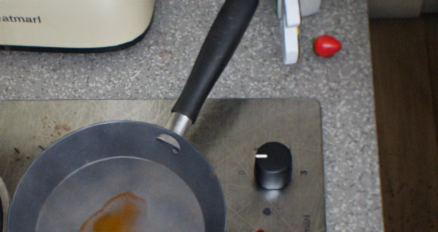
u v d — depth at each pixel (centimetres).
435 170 201.3
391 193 199.8
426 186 199.8
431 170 201.4
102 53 108.0
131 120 97.6
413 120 207.5
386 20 220.7
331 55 103.5
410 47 216.5
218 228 91.9
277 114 101.2
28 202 95.9
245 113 101.7
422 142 204.7
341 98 102.1
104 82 106.1
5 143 102.9
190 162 96.0
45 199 97.4
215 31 98.6
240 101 102.4
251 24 107.9
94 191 97.5
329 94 102.5
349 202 96.2
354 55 104.5
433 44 216.3
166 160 97.7
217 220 92.5
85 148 98.4
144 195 96.7
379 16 220.4
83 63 107.6
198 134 101.0
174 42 107.8
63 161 98.0
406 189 199.9
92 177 98.3
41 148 101.9
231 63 105.6
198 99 97.2
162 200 96.2
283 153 95.8
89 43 105.9
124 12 102.8
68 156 98.1
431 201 198.0
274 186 96.5
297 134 99.8
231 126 101.1
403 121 207.6
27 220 95.5
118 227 95.2
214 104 102.6
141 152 98.5
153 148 97.9
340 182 97.4
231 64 105.6
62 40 106.0
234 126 101.0
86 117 103.4
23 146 102.5
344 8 107.6
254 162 98.7
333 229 95.0
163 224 94.9
